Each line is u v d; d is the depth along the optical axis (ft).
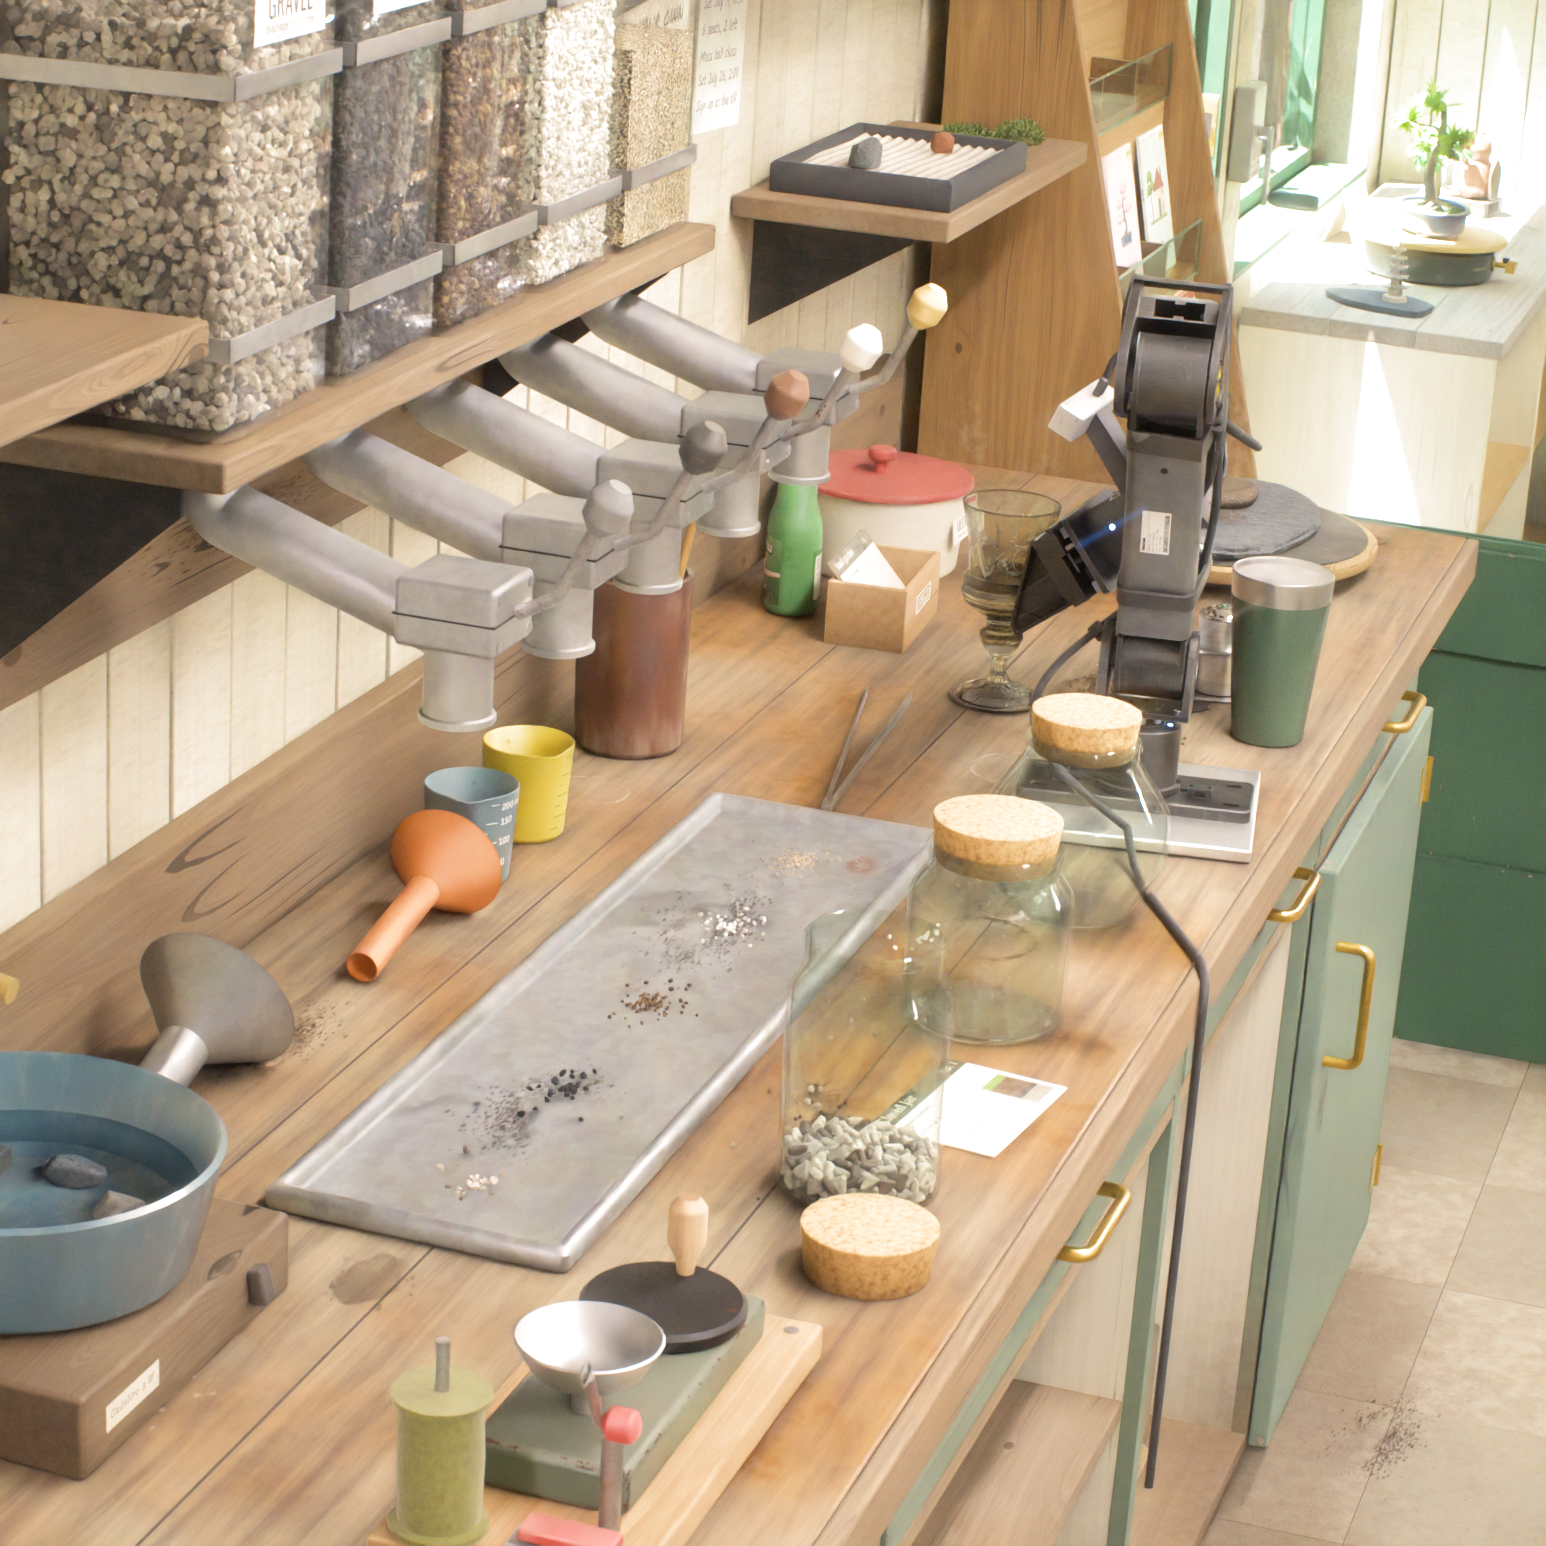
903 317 13.435
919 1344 6.984
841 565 11.125
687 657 10.038
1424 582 12.168
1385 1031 13.113
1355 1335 13.421
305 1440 6.495
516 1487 6.223
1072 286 13.142
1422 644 11.703
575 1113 7.837
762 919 8.934
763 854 9.367
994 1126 7.924
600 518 6.893
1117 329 13.136
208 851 8.396
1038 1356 9.953
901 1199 7.332
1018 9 12.901
